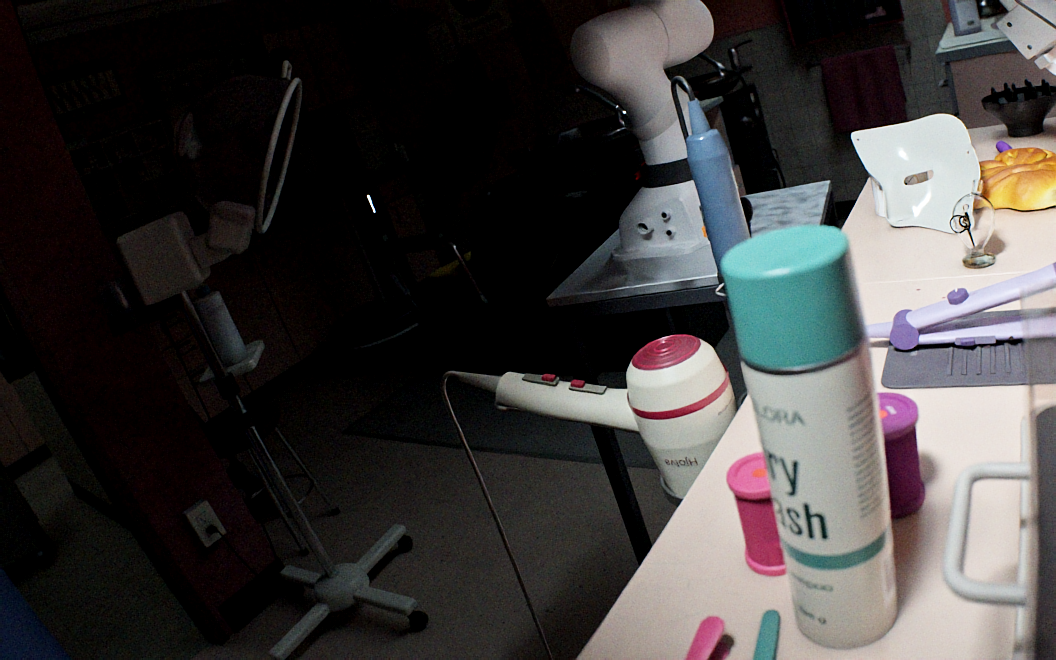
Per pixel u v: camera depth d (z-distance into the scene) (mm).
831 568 280
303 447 2935
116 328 1409
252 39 3972
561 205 3659
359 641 1638
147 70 3442
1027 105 901
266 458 1598
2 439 3821
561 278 4065
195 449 1778
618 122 2185
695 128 558
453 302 2969
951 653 271
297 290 3850
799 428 258
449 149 4749
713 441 538
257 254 3657
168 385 1732
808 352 244
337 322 3787
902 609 306
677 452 544
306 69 4231
